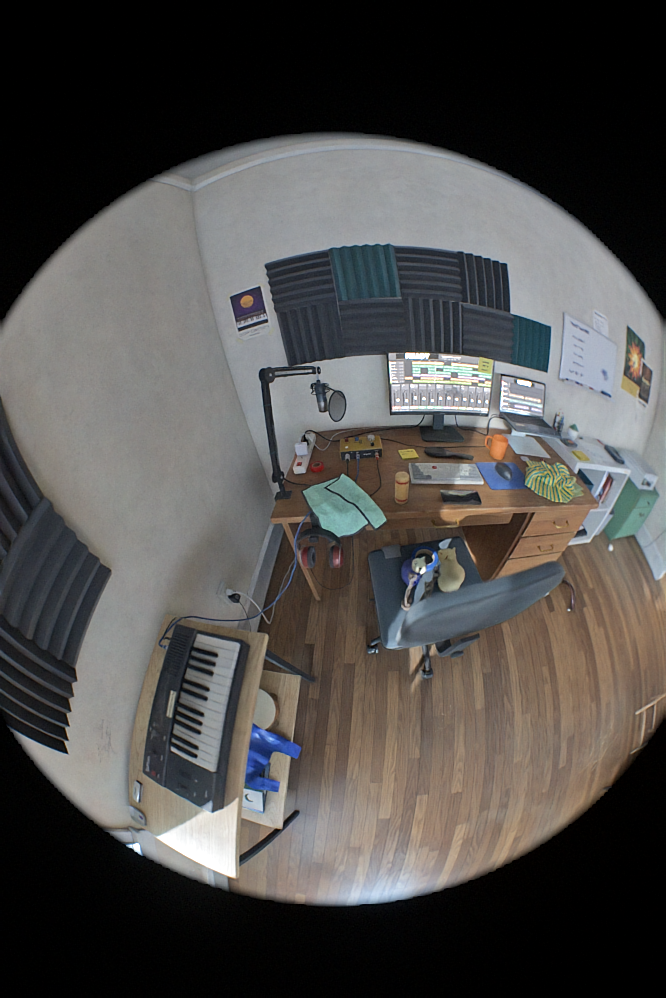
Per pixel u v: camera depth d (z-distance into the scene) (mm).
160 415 663
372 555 1017
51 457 270
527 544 872
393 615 810
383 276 669
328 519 833
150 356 547
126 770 212
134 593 548
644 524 879
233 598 1032
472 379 884
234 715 410
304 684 1049
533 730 566
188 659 476
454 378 901
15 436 139
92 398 366
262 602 1421
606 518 1071
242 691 466
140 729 343
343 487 907
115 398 452
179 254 423
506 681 833
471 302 688
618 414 750
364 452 1019
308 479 997
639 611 606
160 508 697
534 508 701
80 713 199
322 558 1518
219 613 993
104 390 402
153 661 518
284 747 621
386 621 800
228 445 1142
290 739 656
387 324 861
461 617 372
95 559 397
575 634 832
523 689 763
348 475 958
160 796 182
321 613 1338
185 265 498
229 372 1086
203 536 940
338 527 850
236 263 632
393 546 1028
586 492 685
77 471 362
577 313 449
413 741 751
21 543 173
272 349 1010
